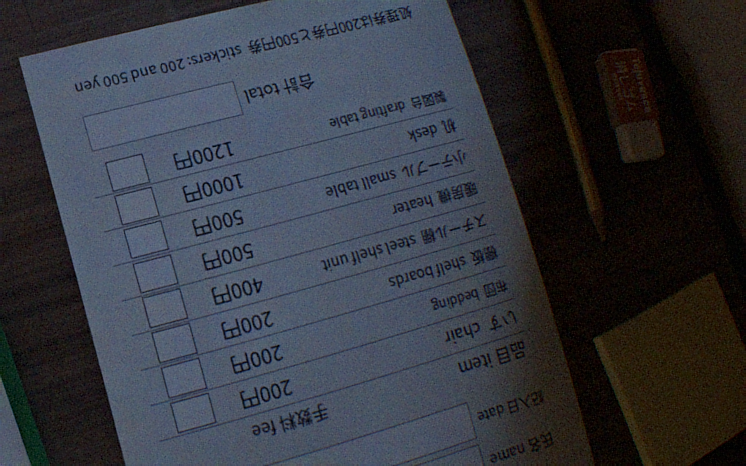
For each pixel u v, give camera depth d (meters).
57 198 0.522
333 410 0.497
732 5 0.489
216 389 0.500
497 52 0.540
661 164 0.526
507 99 0.534
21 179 0.524
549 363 0.501
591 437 0.492
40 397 0.500
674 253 0.514
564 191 0.522
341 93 0.534
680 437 0.483
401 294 0.510
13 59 0.539
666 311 0.498
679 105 0.557
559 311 0.508
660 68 0.566
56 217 0.520
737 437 0.490
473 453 0.491
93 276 0.513
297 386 0.500
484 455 0.491
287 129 0.530
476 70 0.538
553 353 0.502
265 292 0.511
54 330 0.507
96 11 1.319
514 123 0.531
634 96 0.523
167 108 0.532
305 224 0.518
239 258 0.514
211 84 0.535
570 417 0.494
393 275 0.512
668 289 0.510
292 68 0.537
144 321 0.508
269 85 0.535
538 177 0.524
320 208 0.520
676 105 0.560
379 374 0.501
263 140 0.528
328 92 0.534
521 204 0.521
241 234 0.517
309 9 0.545
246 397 0.499
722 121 0.522
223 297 0.510
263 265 0.514
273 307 0.509
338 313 0.508
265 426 0.496
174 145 0.528
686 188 0.522
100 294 0.511
